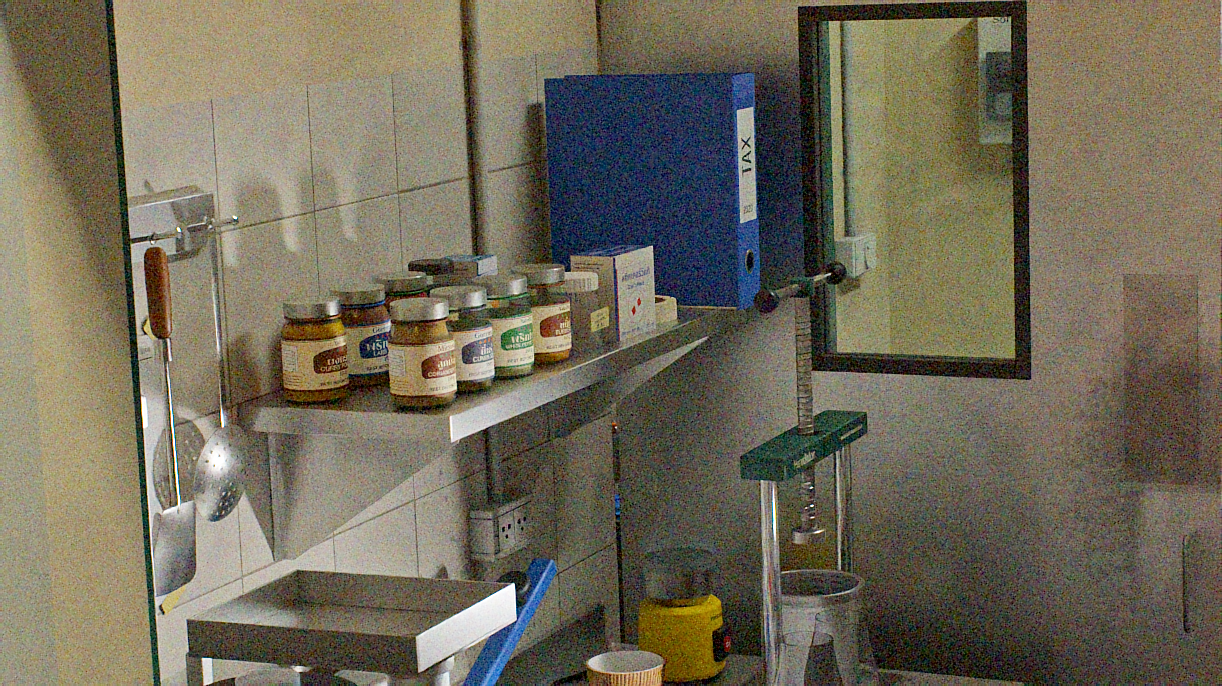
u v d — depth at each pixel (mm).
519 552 3507
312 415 2813
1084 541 3488
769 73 3579
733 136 3364
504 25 3417
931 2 3460
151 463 2706
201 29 2771
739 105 3374
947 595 3589
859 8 3503
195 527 2707
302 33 2957
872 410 3593
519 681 3446
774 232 3615
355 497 2887
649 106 3410
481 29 3358
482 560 3369
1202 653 3442
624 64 3675
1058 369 3465
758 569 3712
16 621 1184
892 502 3603
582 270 3189
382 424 2775
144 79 2679
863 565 3638
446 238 3289
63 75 1203
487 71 3377
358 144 3080
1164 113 3346
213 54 2793
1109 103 3376
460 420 2757
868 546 3630
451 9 3281
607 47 3682
